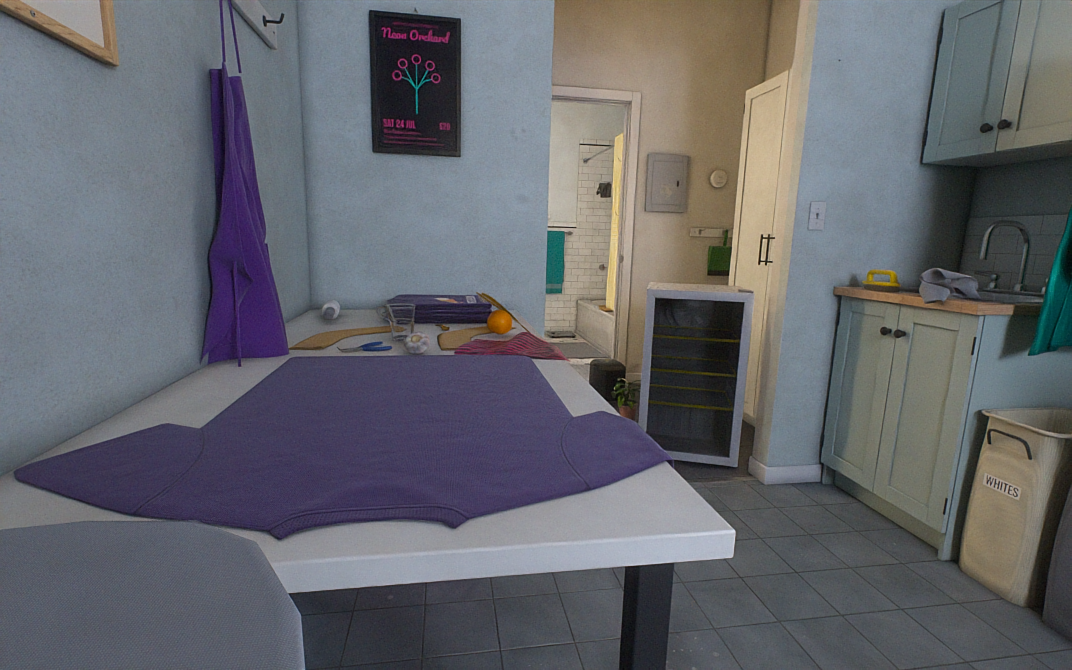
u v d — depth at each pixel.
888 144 2.187
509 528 0.494
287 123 1.637
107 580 0.257
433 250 1.964
